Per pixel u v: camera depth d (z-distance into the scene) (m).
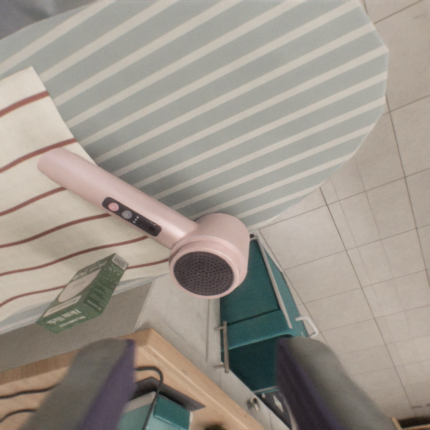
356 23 0.196
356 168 1.169
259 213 0.283
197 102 0.225
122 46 0.205
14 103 0.227
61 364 0.449
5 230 0.298
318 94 0.221
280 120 0.232
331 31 0.198
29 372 0.469
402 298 1.599
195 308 0.724
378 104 0.225
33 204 0.279
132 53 0.207
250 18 0.195
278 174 0.259
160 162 0.254
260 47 0.204
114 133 0.240
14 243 0.307
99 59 0.210
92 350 0.055
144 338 0.417
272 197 0.272
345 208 1.276
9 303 0.362
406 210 1.278
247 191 0.269
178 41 0.203
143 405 0.435
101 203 0.220
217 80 0.216
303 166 0.254
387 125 1.072
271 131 0.237
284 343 0.060
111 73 0.215
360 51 0.205
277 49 0.205
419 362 1.953
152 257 0.315
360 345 1.852
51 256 0.316
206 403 0.496
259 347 1.029
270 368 0.928
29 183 0.267
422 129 1.078
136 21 0.197
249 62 0.210
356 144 0.243
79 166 0.220
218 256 0.191
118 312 0.527
